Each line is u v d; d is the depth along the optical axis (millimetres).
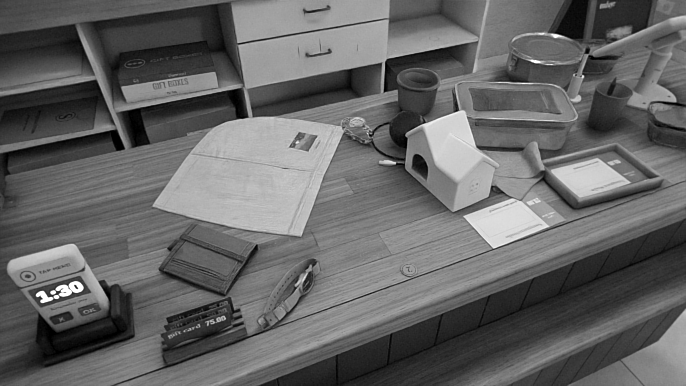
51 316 590
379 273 718
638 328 1339
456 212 820
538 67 1085
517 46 1132
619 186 858
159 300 683
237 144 979
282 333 640
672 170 906
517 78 1136
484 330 862
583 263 877
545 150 959
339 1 2009
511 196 847
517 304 875
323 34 2076
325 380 758
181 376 594
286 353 617
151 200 850
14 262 534
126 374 596
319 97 2734
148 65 2003
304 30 2029
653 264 978
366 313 663
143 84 1945
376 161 935
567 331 859
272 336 636
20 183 890
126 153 962
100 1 1724
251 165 916
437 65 2558
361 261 736
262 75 2084
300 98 2726
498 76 1208
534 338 849
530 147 917
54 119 2023
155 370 601
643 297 915
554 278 867
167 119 2118
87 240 775
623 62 1264
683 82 1176
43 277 548
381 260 738
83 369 602
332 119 1056
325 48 2124
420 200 845
